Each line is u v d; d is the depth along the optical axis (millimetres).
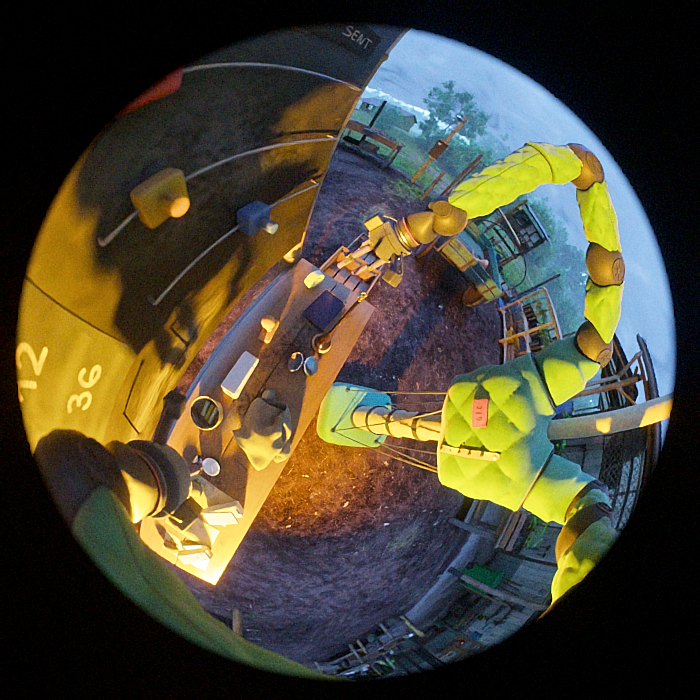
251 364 376
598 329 129
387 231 290
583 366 167
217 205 122
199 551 183
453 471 344
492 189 152
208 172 80
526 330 2269
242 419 371
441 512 1475
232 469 331
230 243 189
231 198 131
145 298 106
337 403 1213
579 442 1656
